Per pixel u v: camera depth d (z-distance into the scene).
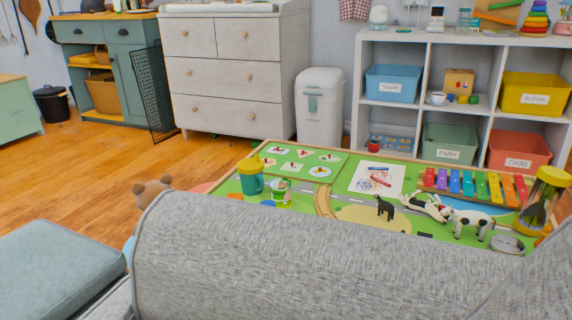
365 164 1.181
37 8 2.991
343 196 1.008
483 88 2.168
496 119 2.209
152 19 2.473
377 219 0.905
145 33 2.437
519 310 0.257
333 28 2.373
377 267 0.541
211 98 2.353
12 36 2.859
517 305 0.263
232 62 2.183
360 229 0.600
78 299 0.829
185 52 2.286
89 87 2.935
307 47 2.428
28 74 3.067
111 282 0.937
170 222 0.681
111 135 2.771
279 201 0.942
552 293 0.239
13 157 2.448
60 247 0.951
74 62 2.860
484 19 1.891
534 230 0.811
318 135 2.199
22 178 2.162
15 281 0.852
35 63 3.108
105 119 3.004
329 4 2.321
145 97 2.667
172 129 2.700
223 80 2.260
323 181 1.069
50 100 2.973
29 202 1.909
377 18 1.983
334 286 0.549
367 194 1.014
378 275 0.534
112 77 3.016
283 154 1.247
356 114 2.124
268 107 2.213
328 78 2.048
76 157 2.418
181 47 2.283
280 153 1.255
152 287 0.684
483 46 2.078
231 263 0.615
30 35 3.034
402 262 0.540
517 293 0.274
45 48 3.170
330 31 2.389
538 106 1.758
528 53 2.004
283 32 2.039
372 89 2.049
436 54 2.194
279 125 2.234
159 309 0.690
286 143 1.342
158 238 0.679
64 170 2.245
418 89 2.273
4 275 0.864
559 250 0.265
